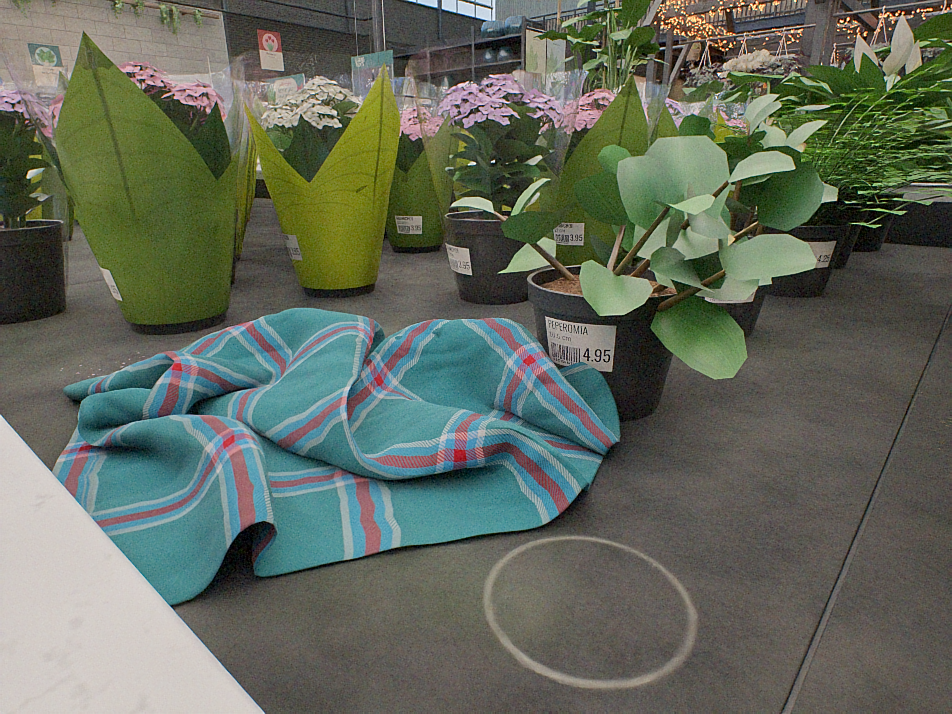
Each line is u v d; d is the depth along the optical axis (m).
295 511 0.273
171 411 0.335
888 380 0.430
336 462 0.295
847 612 0.213
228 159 0.541
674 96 14.758
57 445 0.344
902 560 0.240
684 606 0.217
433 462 0.282
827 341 0.521
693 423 0.364
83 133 0.463
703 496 0.286
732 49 6.657
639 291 0.308
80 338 0.550
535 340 0.360
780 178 0.286
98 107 0.454
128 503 0.281
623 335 0.338
